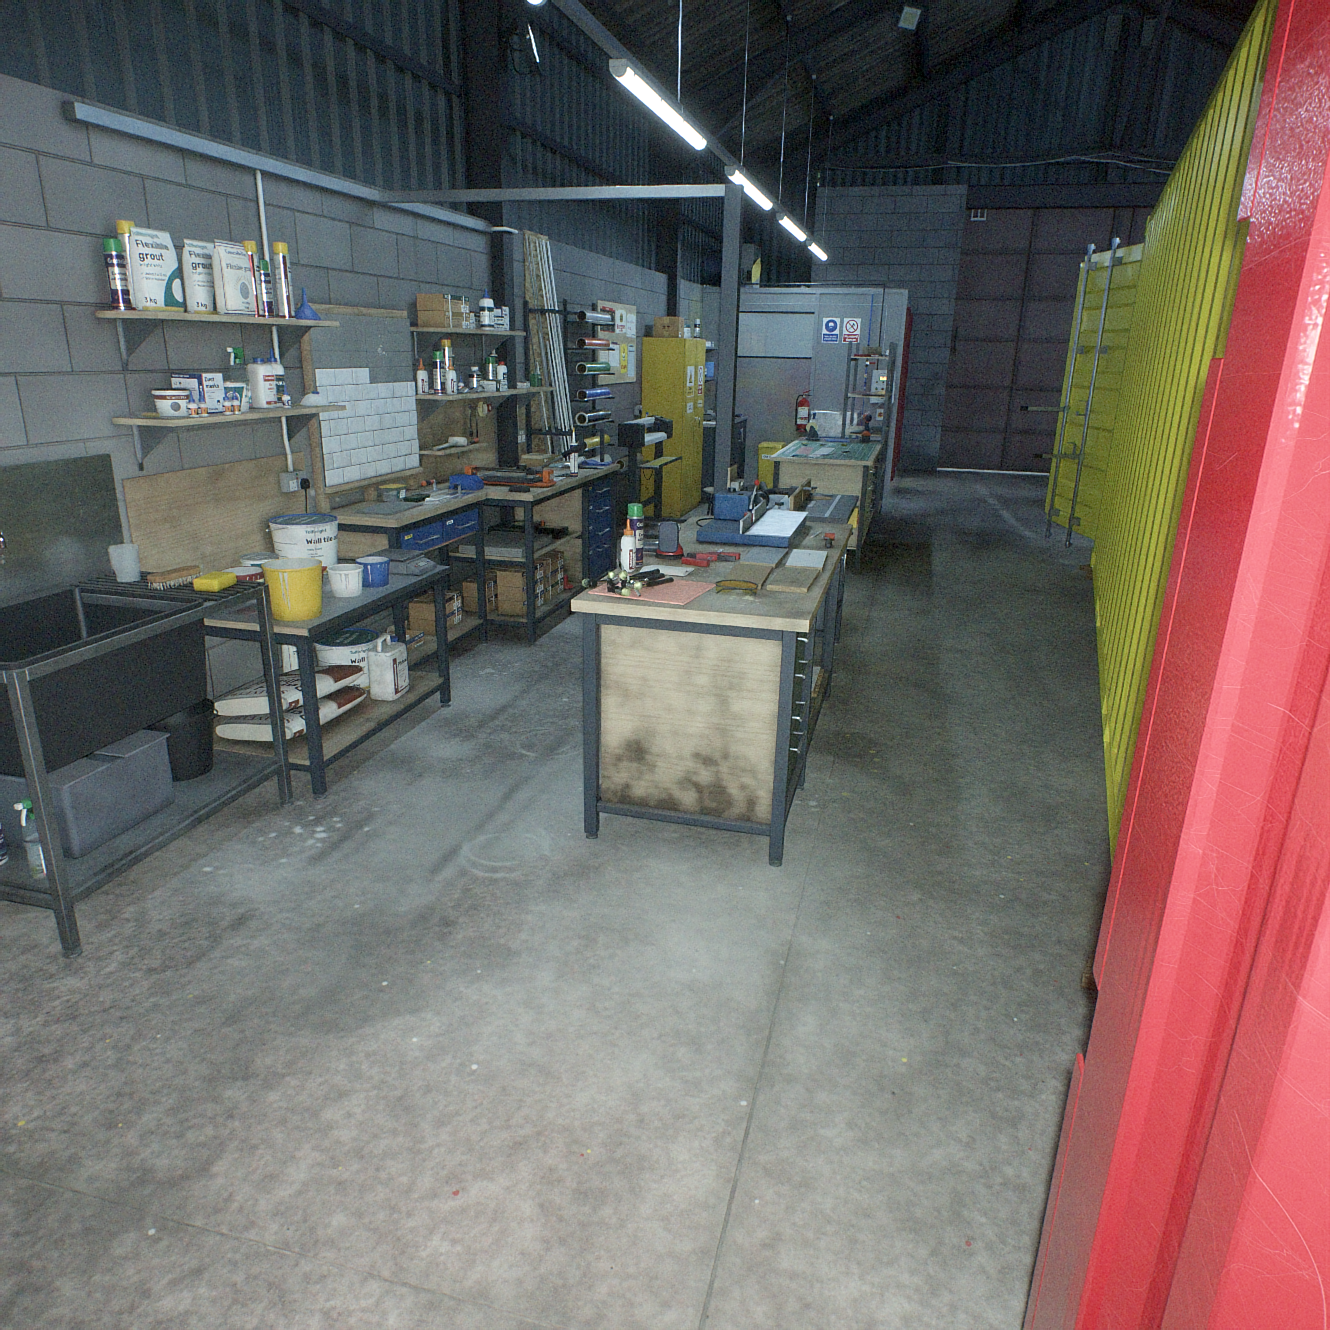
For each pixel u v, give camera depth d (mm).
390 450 5151
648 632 3227
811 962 2806
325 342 4519
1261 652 723
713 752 3301
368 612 3919
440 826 3550
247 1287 1808
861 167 13702
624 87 9079
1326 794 546
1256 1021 611
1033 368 14143
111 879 2866
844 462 7461
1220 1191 640
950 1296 1820
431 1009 2573
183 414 3581
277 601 3559
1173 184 5152
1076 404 8468
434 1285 1819
